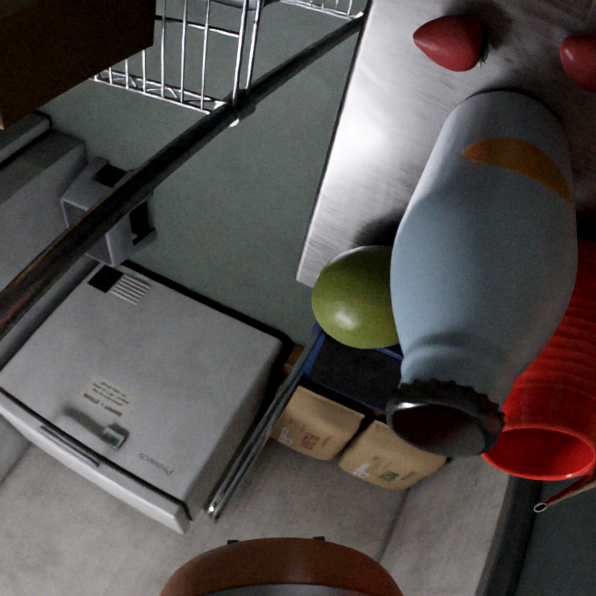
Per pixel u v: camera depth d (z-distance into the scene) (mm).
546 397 152
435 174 138
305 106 1096
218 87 1152
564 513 977
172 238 1739
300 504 2087
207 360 1742
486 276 104
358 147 225
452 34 144
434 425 97
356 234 269
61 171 1491
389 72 188
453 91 182
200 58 1101
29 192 1384
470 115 159
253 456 1480
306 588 76
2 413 1569
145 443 1498
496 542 1076
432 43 149
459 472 1674
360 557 120
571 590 757
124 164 1537
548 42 146
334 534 2011
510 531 1083
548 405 150
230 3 489
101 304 1817
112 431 1490
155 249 1845
